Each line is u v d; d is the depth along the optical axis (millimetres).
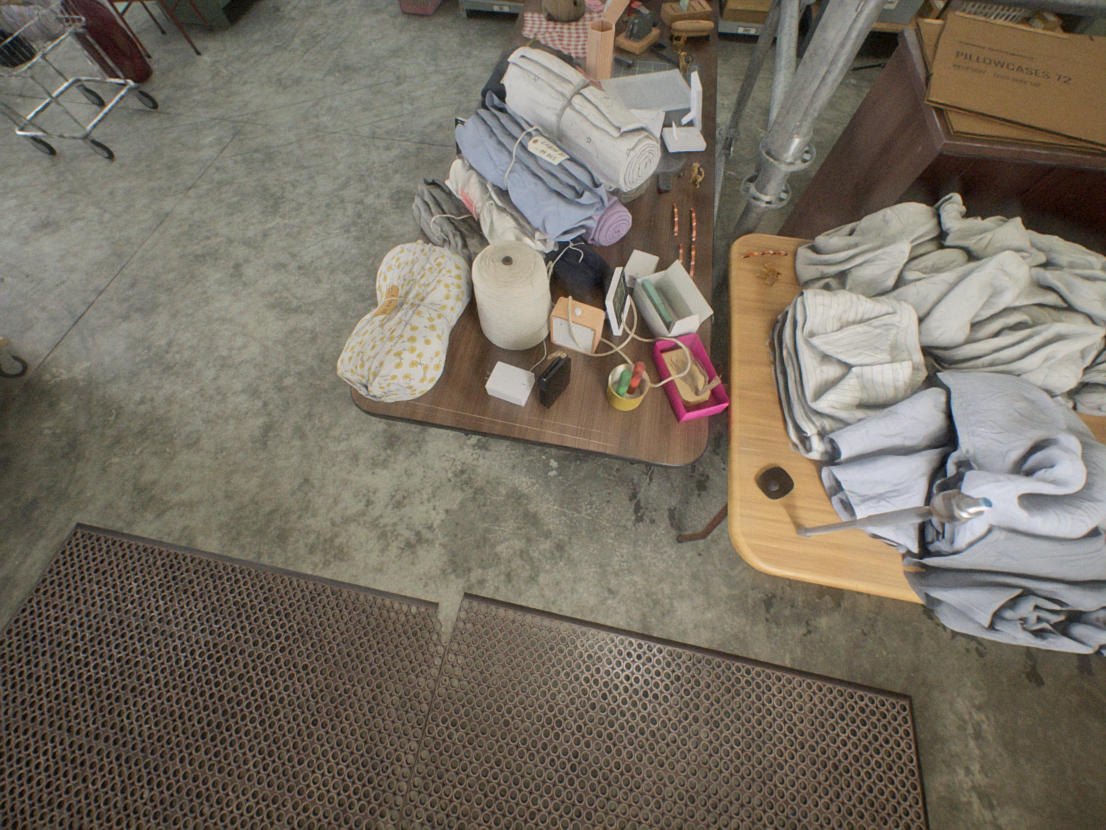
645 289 817
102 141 2280
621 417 749
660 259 917
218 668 1191
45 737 1131
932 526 589
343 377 678
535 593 1289
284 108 2417
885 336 674
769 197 850
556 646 1218
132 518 1388
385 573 1314
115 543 1353
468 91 2495
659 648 1224
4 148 2252
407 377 672
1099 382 678
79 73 2579
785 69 949
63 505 1407
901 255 740
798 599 1282
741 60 2651
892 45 2734
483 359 802
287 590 1289
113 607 1270
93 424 1538
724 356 1671
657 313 799
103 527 1375
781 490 653
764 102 2448
